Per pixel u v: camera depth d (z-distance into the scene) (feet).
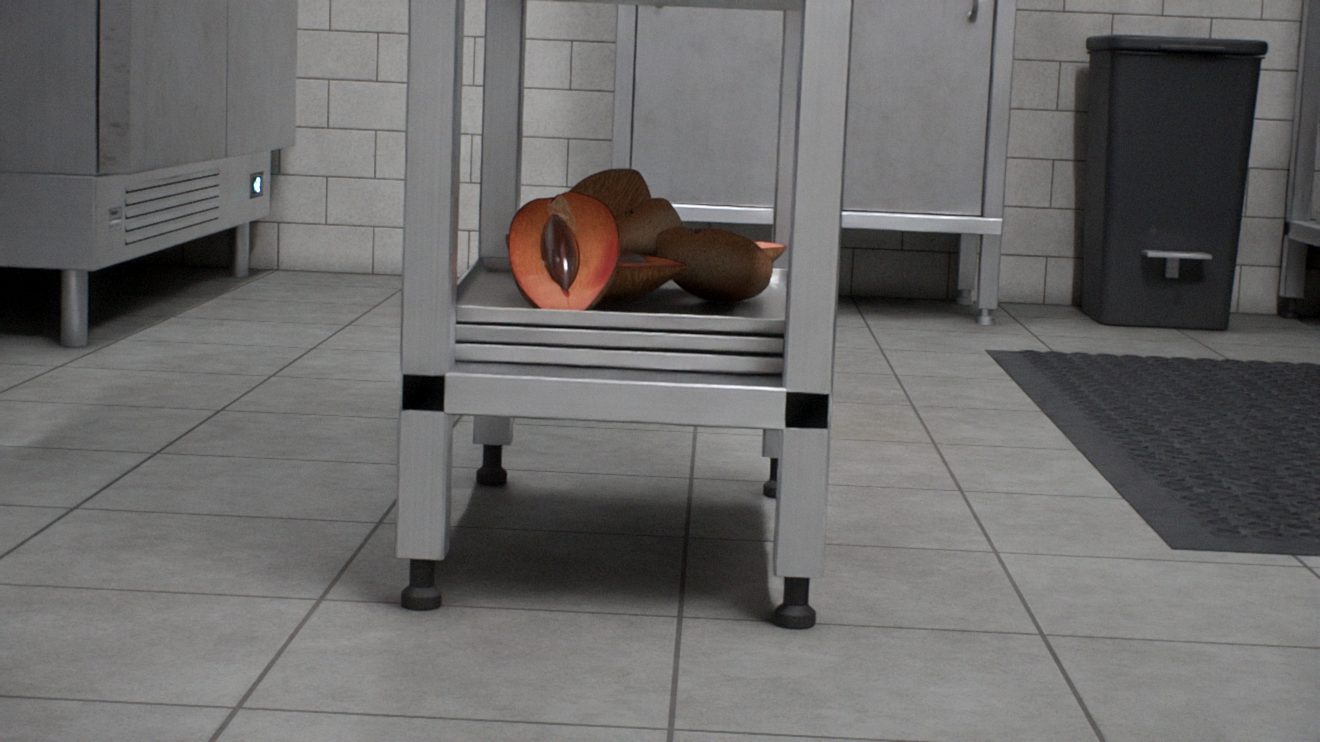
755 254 6.222
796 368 5.502
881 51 12.758
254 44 12.587
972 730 4.804
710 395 5.519
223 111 11.883
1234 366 11.194
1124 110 12.867
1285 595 6.231
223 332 11.065
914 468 8.019
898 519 7.076
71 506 6.739
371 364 10.137
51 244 10.108
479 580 6.001
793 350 5.496
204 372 9.662
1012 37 12.638
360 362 10.188
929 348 11.641
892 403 9.606
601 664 5.209
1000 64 12.663
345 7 14.097
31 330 10.829
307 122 14.214
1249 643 5.668
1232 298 14.196
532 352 5.710
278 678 4.978
